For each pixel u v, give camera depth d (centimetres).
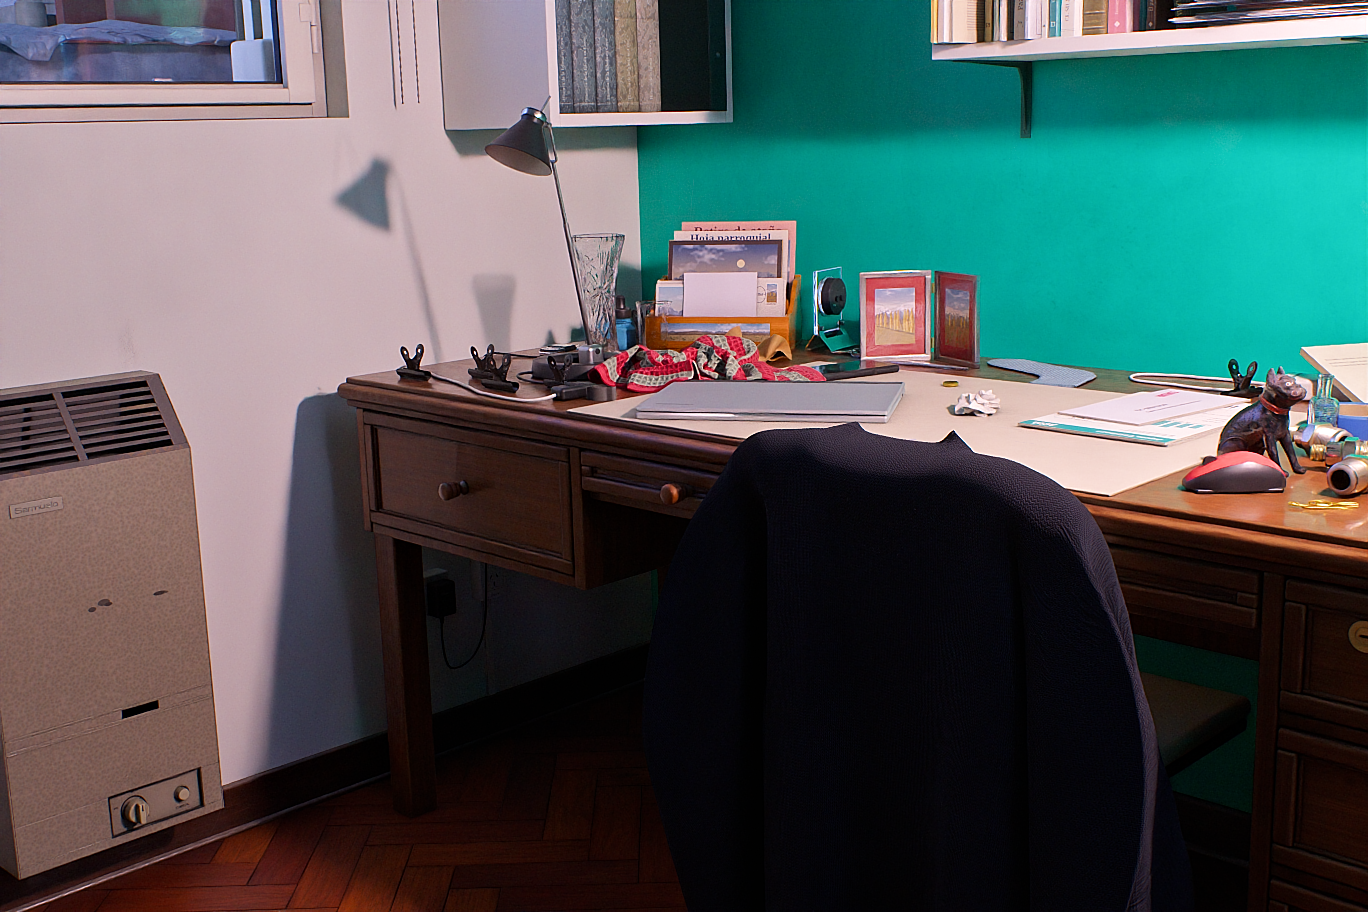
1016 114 243.9
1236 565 148.7
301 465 258.6
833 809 160.3
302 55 254.5
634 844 248.9
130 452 223.3
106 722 225.3
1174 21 214.1
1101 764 137.0
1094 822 137.7
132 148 231.4
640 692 315.6
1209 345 228.0
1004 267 250.0
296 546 259.9
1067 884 139.6
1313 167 213.4
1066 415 196.4
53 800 221.0
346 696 270.8
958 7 216.5
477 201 277.4
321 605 264.8
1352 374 200.3
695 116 273.9
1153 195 230.3
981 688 143.2
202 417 244.8
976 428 192.7
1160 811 153.4
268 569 256.6
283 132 248.6
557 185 237.3
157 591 228.4
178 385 241.3
